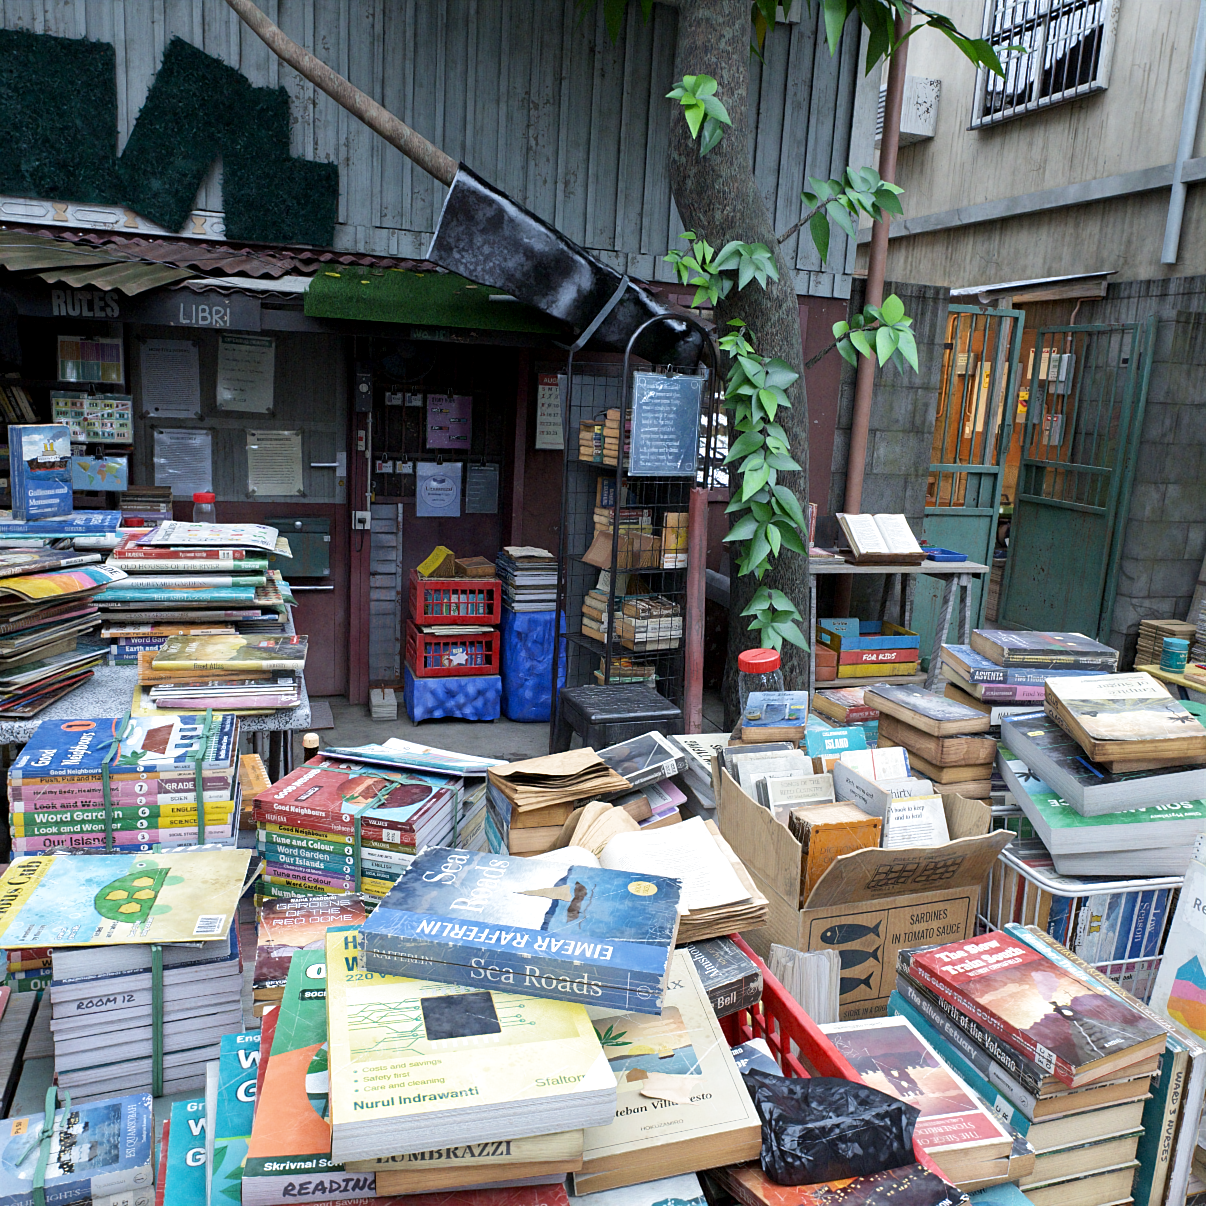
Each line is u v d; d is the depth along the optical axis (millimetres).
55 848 1308
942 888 1459
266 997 974
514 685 4340
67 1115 967
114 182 3778
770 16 3892
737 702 3784
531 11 4142
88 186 3768
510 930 786
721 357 3432
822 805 1457
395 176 4108
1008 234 7672
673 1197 753
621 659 3699
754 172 4555
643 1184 767
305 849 1639
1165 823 1395
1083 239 6988
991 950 1154
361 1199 688
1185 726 1435
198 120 3820
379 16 3964
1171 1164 1061
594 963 748
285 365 4243
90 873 1246
